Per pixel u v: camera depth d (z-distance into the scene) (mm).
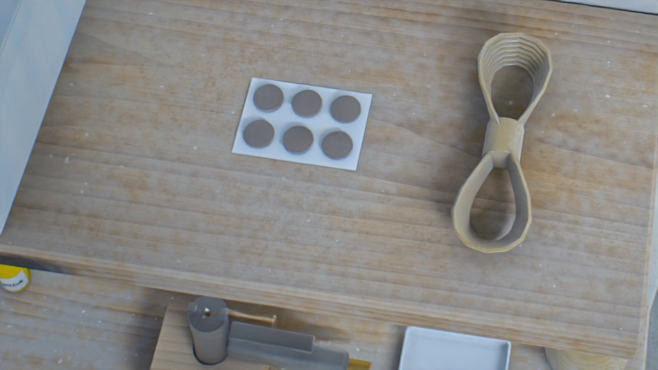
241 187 913
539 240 898
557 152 933
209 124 937
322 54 969
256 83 954
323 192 912
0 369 1354
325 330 1384
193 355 1325
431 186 917
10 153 887
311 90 949
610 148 935
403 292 876
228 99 948
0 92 850
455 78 962
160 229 895
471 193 905
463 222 891
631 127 944
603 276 886
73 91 949
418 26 984
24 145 909
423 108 948
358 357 1370
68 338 1373
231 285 879
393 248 892
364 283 879
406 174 921
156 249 888
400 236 897
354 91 954
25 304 1391
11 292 1397
